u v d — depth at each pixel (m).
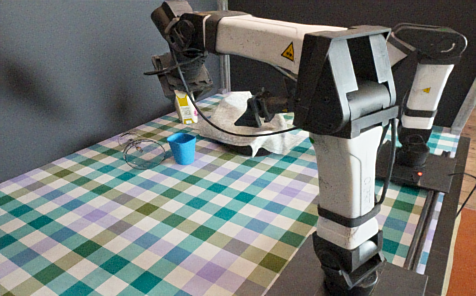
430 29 0.612
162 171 0.879
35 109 0.842
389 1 0.982
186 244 0.633
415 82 0.704
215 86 1.447
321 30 0.326
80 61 0.893
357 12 1.044
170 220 0.697
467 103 1.005
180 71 0.524
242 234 0.655
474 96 0.991
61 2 0.797
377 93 0.335
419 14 0.962
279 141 0.894
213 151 0.977
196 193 0.784
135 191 0.796
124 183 0.829
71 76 0.888
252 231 0.662
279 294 0.503
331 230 0.422
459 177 0.833
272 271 0.570
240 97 1.175
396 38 0.641
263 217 0.701
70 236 0.658
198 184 0.819
